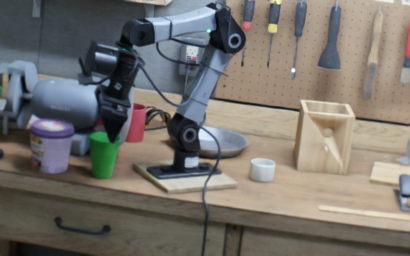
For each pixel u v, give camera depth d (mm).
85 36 3027
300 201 2442
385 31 2886
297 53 2927
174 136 2469
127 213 2424
